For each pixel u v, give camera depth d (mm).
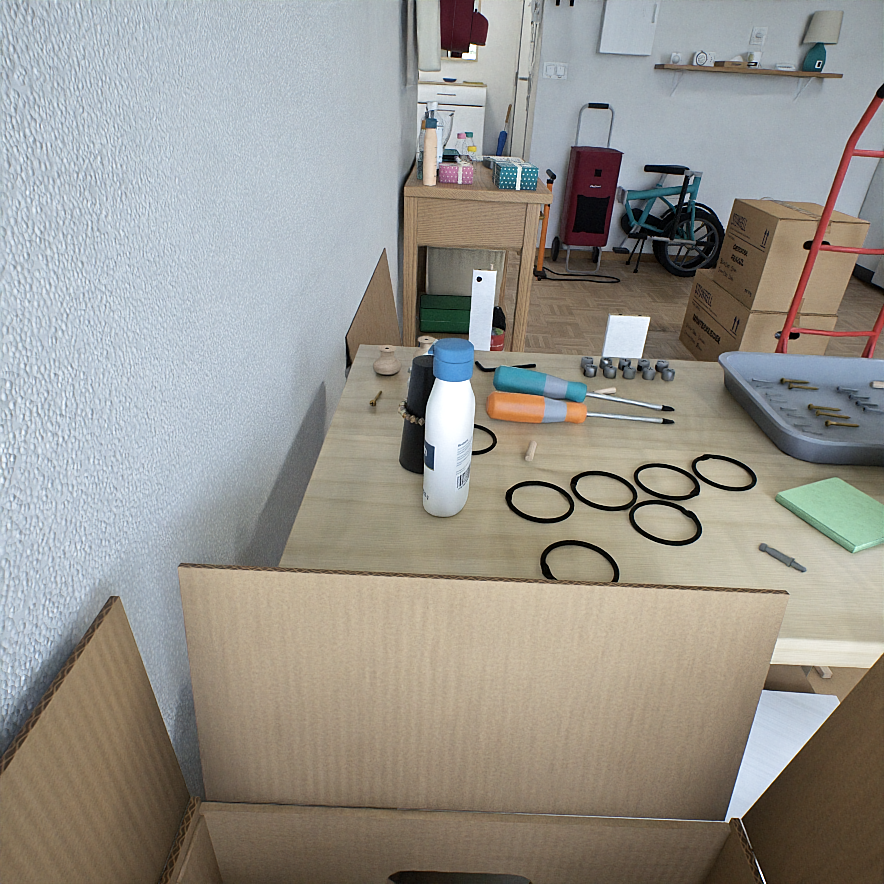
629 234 3739
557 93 3757
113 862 273
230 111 431
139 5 303
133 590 325
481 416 655
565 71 3692
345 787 355
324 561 449
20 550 235
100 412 285
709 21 3564
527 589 308
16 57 220
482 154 5617
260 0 484
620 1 3441
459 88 5135
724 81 3715
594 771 350
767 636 317
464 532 486
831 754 305
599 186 3652
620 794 356
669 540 483
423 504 507
